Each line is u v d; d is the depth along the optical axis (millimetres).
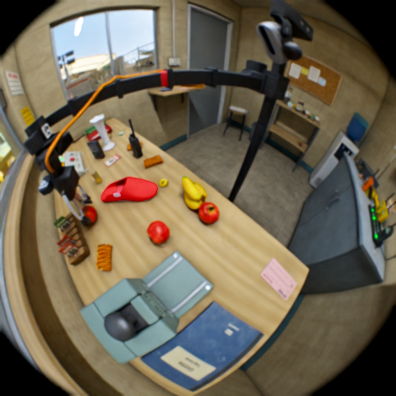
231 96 2001
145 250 370
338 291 334
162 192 497
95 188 505
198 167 1646
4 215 110
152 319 156
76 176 254
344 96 558
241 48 1162
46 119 150
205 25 736
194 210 455
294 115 1396
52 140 164
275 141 1946
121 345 110
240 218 438
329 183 820
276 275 314
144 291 220
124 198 450
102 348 129
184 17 521
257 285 304
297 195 1421
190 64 1164
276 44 119
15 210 136
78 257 297
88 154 661
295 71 905
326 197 776
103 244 352
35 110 369
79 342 92
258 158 1806
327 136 1130
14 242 93
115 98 886
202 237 400
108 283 295
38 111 398
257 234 402
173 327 162
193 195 409
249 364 354
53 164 175
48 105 447
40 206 314
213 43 1034
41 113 432
